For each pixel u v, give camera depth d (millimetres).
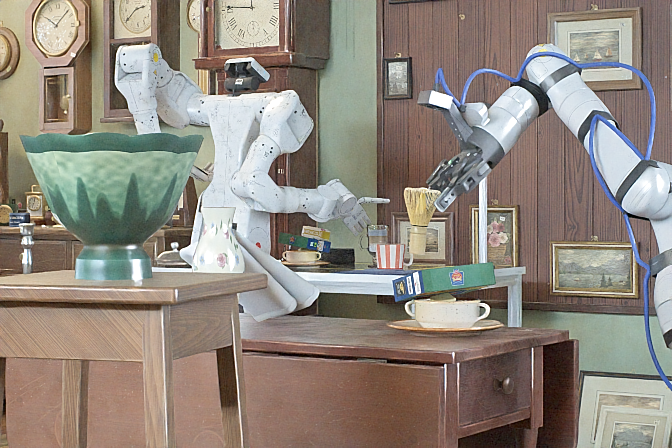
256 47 5997
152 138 1799
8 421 2709
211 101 5019
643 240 5412
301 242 5205
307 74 6090
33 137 1822
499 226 5707
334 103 6133
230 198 4930
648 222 5400
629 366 5472
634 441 5349
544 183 5617
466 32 5779
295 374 2369
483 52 5742
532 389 2571
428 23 5868
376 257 5177
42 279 1863
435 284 2479
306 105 6086
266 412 2401
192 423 2482
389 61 5945
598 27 5473
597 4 5488
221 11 6151
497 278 5142
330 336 2506
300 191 4859
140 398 2541
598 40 5476
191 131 6533
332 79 6136
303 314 6084
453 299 2530
